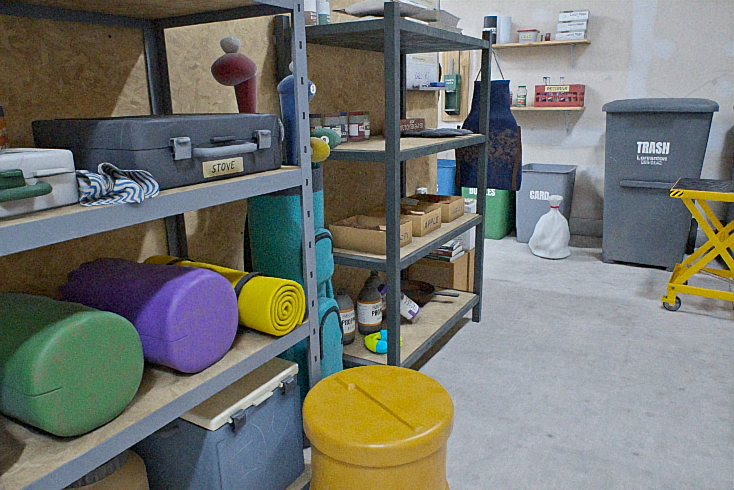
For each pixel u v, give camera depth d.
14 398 0.832
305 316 1.368
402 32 1.698
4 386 0.844
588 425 1.813
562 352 2.334
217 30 1.614
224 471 1.181
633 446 1.698
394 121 1.660
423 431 1.140
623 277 3.274
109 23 1.308
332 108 2.177
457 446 1.719
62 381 0.834
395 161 1.694
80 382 0.860
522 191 3.966
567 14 3.832
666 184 3.203
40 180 0.793
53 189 0.812
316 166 1.636
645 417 1.849
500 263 3.596
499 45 4.071
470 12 4.316
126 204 0.857
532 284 3.184
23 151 0.829
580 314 2.735
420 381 1.342
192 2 1.181
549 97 4.073
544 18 4.047
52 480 0.803
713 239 2.578
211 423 1.138
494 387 2.065
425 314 2.391
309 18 1.792
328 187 2.221
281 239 1.528
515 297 2.984
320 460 1.200
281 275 1.562
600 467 1.605
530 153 4.342
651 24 3.705
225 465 1.182
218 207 1.706
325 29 1.709
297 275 1.567
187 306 1.033
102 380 0.895
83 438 0.882
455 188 4.336
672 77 3.717
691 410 1.883
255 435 1.262
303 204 1.259
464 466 1.625
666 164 3.191
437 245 2.082
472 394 2.020
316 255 1.562
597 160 4.096
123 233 1.423
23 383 0.805
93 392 0.882
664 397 1.969
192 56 1.546
